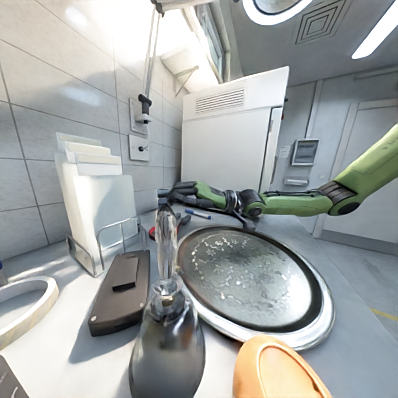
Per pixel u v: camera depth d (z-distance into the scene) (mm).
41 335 126
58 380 99
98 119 322
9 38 193
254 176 442
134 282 164
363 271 1354
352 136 1649
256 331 133
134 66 381
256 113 401
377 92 1474
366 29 1071
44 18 219
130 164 425
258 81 381
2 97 196
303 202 340
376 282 1210
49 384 97
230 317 153
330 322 143
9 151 211
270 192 345
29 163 233
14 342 119
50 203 266
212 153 501
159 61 467
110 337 129
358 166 301
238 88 409
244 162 449
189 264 241
